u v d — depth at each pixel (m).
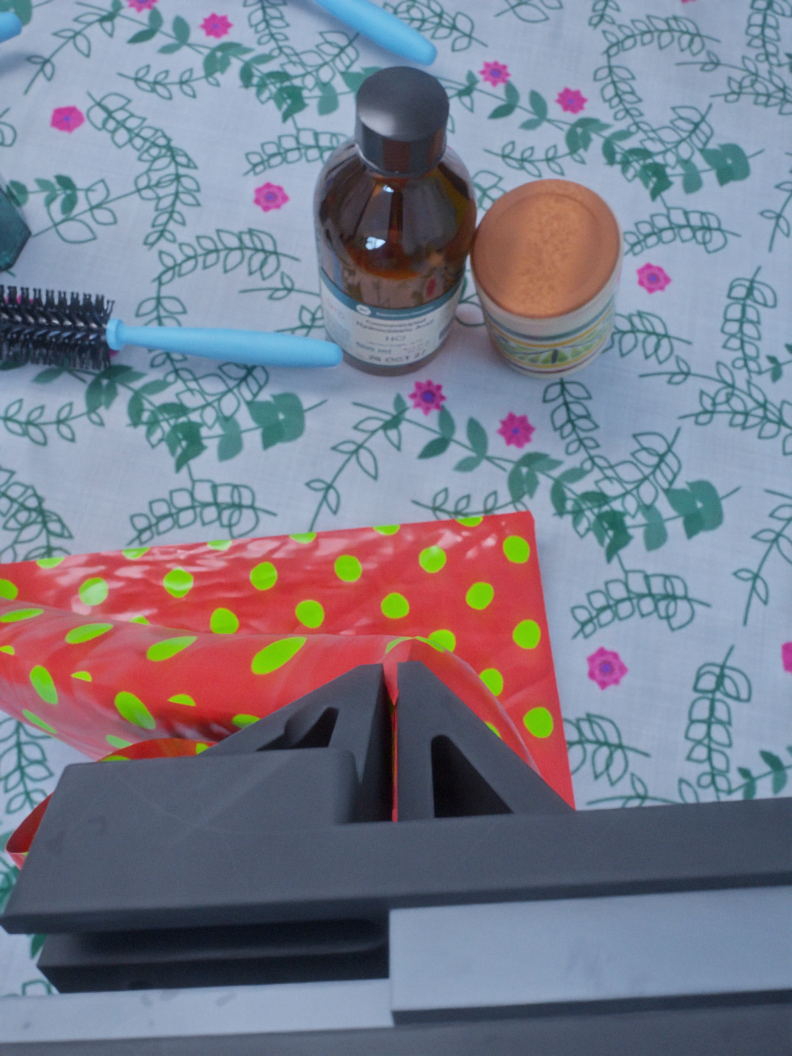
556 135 0.491
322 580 0.393
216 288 0.445
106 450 0.413
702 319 0.460
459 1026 0.054
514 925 0.062
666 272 0.468
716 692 0.398
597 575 0.412
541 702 0.380
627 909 0.062
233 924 0.065
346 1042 0.054
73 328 0.389
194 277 0.446
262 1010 0.063
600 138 0.493
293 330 0.440
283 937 0.070
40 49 0.484
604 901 0.063
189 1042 0.055
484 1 0.519
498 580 0.389
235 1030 0.062
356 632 0.391
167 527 0.404
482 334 0.448
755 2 0.535
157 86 0.482
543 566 0.411
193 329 0.405
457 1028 0.054
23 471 0.407
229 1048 0.054
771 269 0.473
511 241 0.349
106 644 0.217
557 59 0.509
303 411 0.427
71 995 0.066
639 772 0.385
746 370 0.452
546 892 0.063
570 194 0.343
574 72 0.507
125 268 0.444
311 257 0.454
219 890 0.064
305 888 0.064
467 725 0.109
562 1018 0.054
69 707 0.215
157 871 0.066
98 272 0.443
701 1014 0.053
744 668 0.403
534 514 0.419
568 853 0.064
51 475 0.407
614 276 0.340
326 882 0.064
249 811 0.070
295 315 0.443
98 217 0.453
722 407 0.445
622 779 0.383
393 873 0.064
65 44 0.486
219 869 0.066
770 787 0.387
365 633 0.390
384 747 0.112
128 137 0.470
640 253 0.470
